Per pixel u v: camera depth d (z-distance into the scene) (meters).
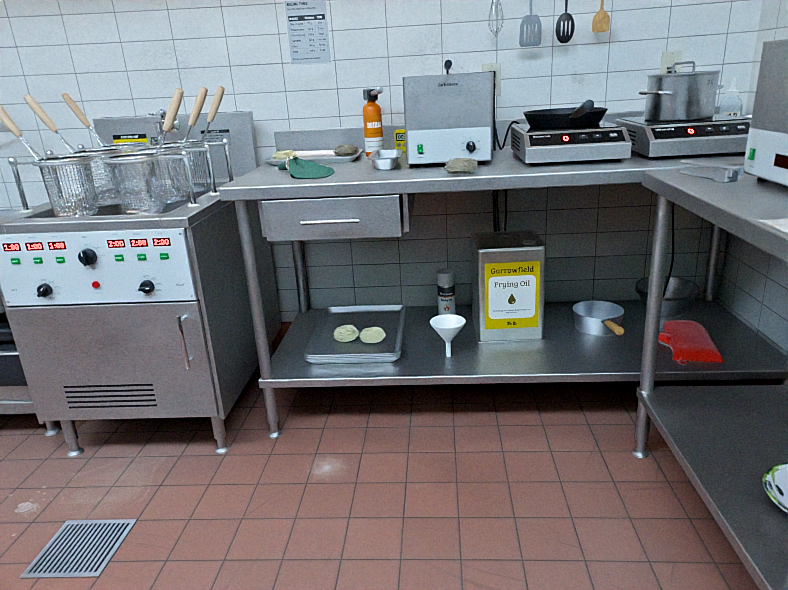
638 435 1.832
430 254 2.500
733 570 1.434
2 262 1.744
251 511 1.712
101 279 1.744
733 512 1.299
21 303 1.786
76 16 2.266
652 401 1.731
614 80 2.230
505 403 2.185
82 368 1.851
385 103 2.304
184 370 1.833
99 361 1.839
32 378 1.873
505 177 1.680
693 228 2.400
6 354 1.999
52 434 2.159
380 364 2.044
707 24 2.151
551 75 2.236
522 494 1.716
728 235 2.391
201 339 1.793
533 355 2.046
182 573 1.513
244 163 2.311
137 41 2.282
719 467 1.441
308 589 1.441
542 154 1.764
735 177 1.391
